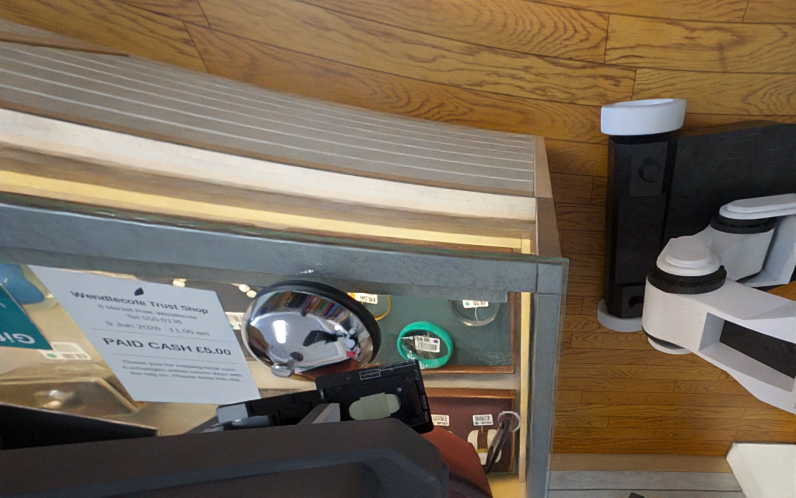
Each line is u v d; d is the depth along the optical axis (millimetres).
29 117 433
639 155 897
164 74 793
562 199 1139
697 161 955
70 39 857
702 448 1896
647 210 990
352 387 204
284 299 278
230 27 926
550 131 1040
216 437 117
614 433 1788
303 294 283
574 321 1395
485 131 933
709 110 1046
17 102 470
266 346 278
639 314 1152
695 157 950
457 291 342
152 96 624
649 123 875
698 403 1703
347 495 98
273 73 963
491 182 537
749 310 609
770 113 1065
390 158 574
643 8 929
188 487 100
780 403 606
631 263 1073
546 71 972
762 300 633
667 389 1639
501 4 909
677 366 1564
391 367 219
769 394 611
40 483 97
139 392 348
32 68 609
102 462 105
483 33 931
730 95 1033
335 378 211
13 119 434
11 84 522
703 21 952
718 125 1020
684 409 1721
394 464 116
